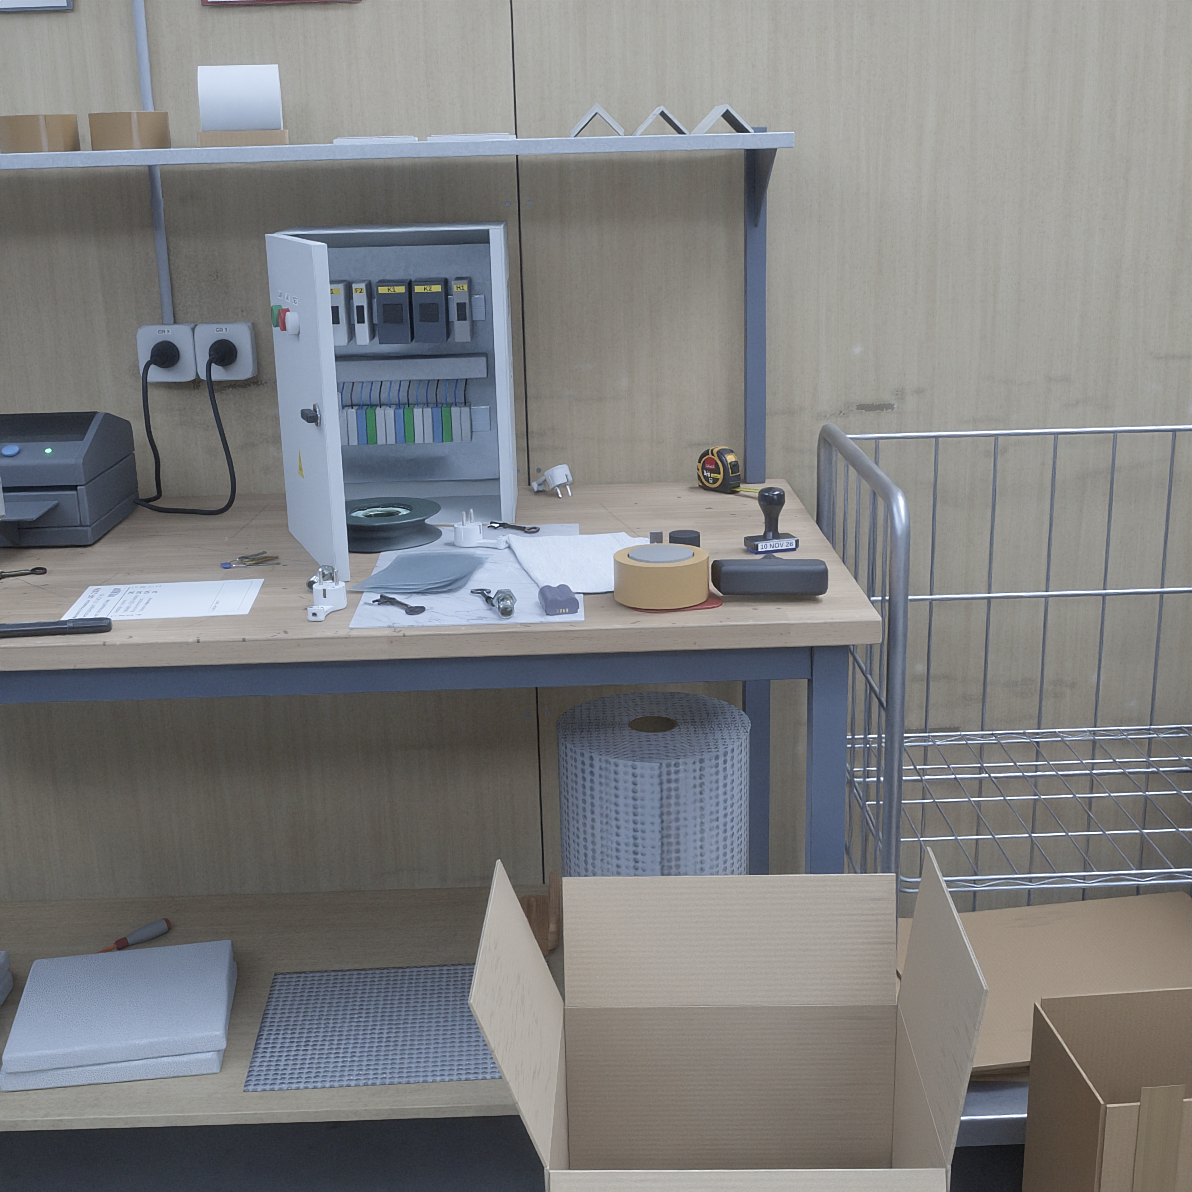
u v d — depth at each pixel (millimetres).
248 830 2575
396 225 2163
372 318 2231
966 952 1478
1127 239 2343
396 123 2273
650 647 1695
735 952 1742
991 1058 2105
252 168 2285
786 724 2546
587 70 2259
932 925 1622
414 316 2173
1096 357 2392
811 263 2342
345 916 2456
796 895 1735
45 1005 2103
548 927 2337
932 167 2308
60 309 2335
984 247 2342
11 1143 2315
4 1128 1956
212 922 2447
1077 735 2467
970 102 2283
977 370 2393
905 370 2390
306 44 2240
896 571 1836
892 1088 1770
